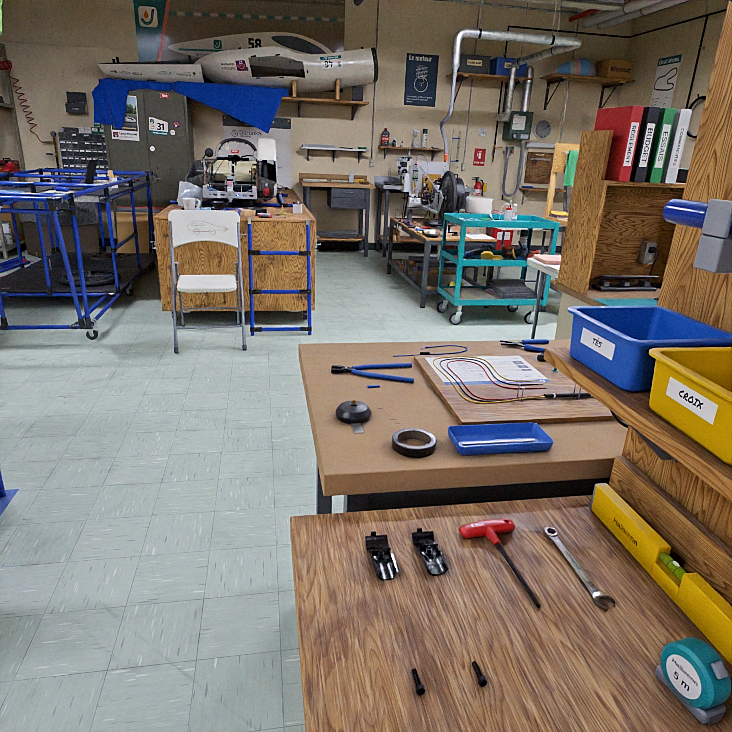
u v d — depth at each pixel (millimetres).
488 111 7515
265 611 1727
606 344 779
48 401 3007
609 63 7161
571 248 2705
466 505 998
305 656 688
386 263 7029
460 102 7411
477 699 645
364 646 706
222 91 6411
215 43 6670
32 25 6310
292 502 2258
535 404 1263
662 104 6922
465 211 6028
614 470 1027
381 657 692
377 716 620
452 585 812
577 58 7200
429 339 4282
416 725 612
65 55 6465
